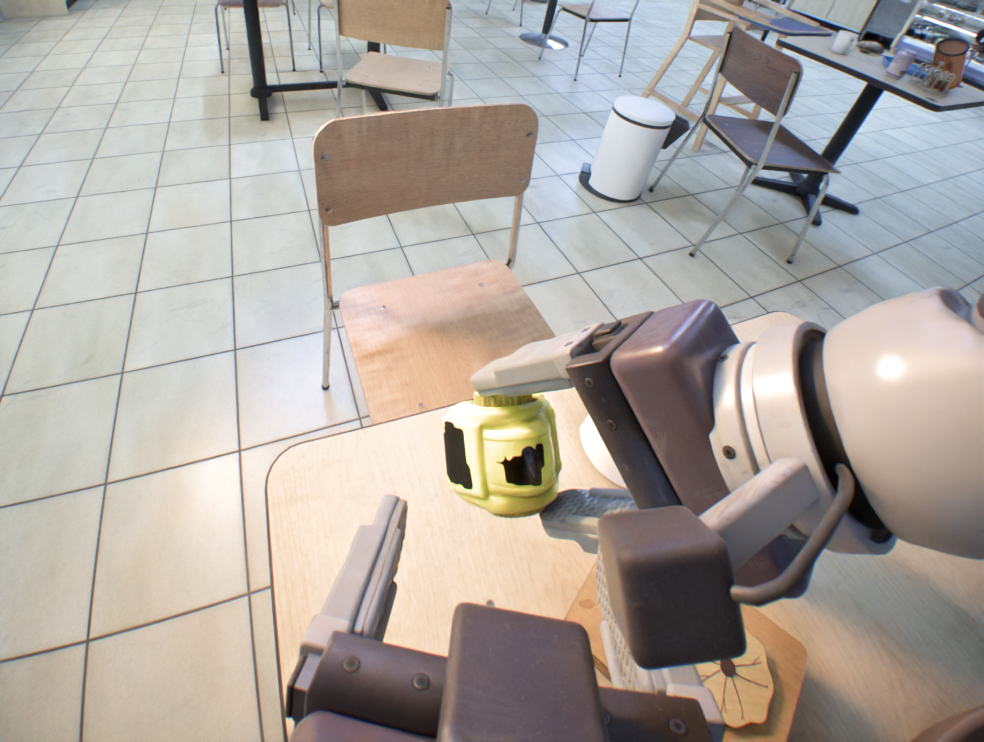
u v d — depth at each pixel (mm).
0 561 825
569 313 1507
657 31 4777
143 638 766
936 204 2337
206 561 880
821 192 1603
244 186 1921
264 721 695
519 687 81
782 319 582
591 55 3828
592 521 204
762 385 129
